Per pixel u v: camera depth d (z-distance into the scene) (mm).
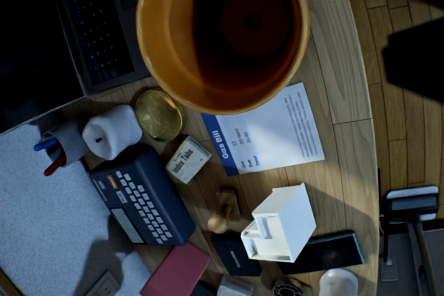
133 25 335
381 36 779
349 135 306
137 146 453
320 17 260
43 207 448
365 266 381
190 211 474
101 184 451
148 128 407
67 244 479
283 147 348
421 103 813
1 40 300
